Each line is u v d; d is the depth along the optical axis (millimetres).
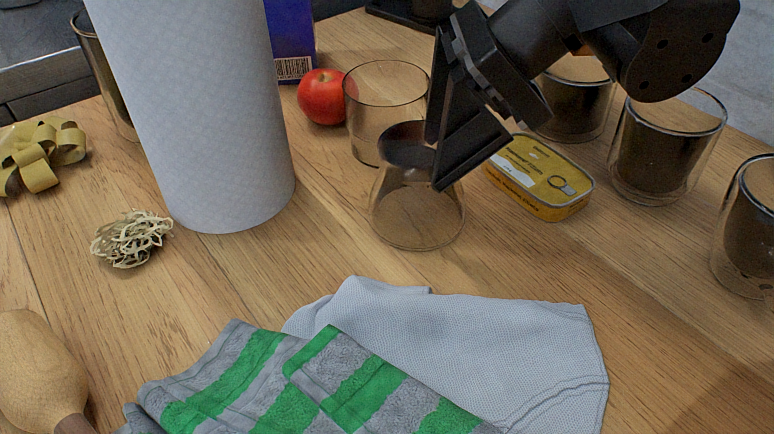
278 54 660
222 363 404
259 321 442
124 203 543
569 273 470
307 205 536
